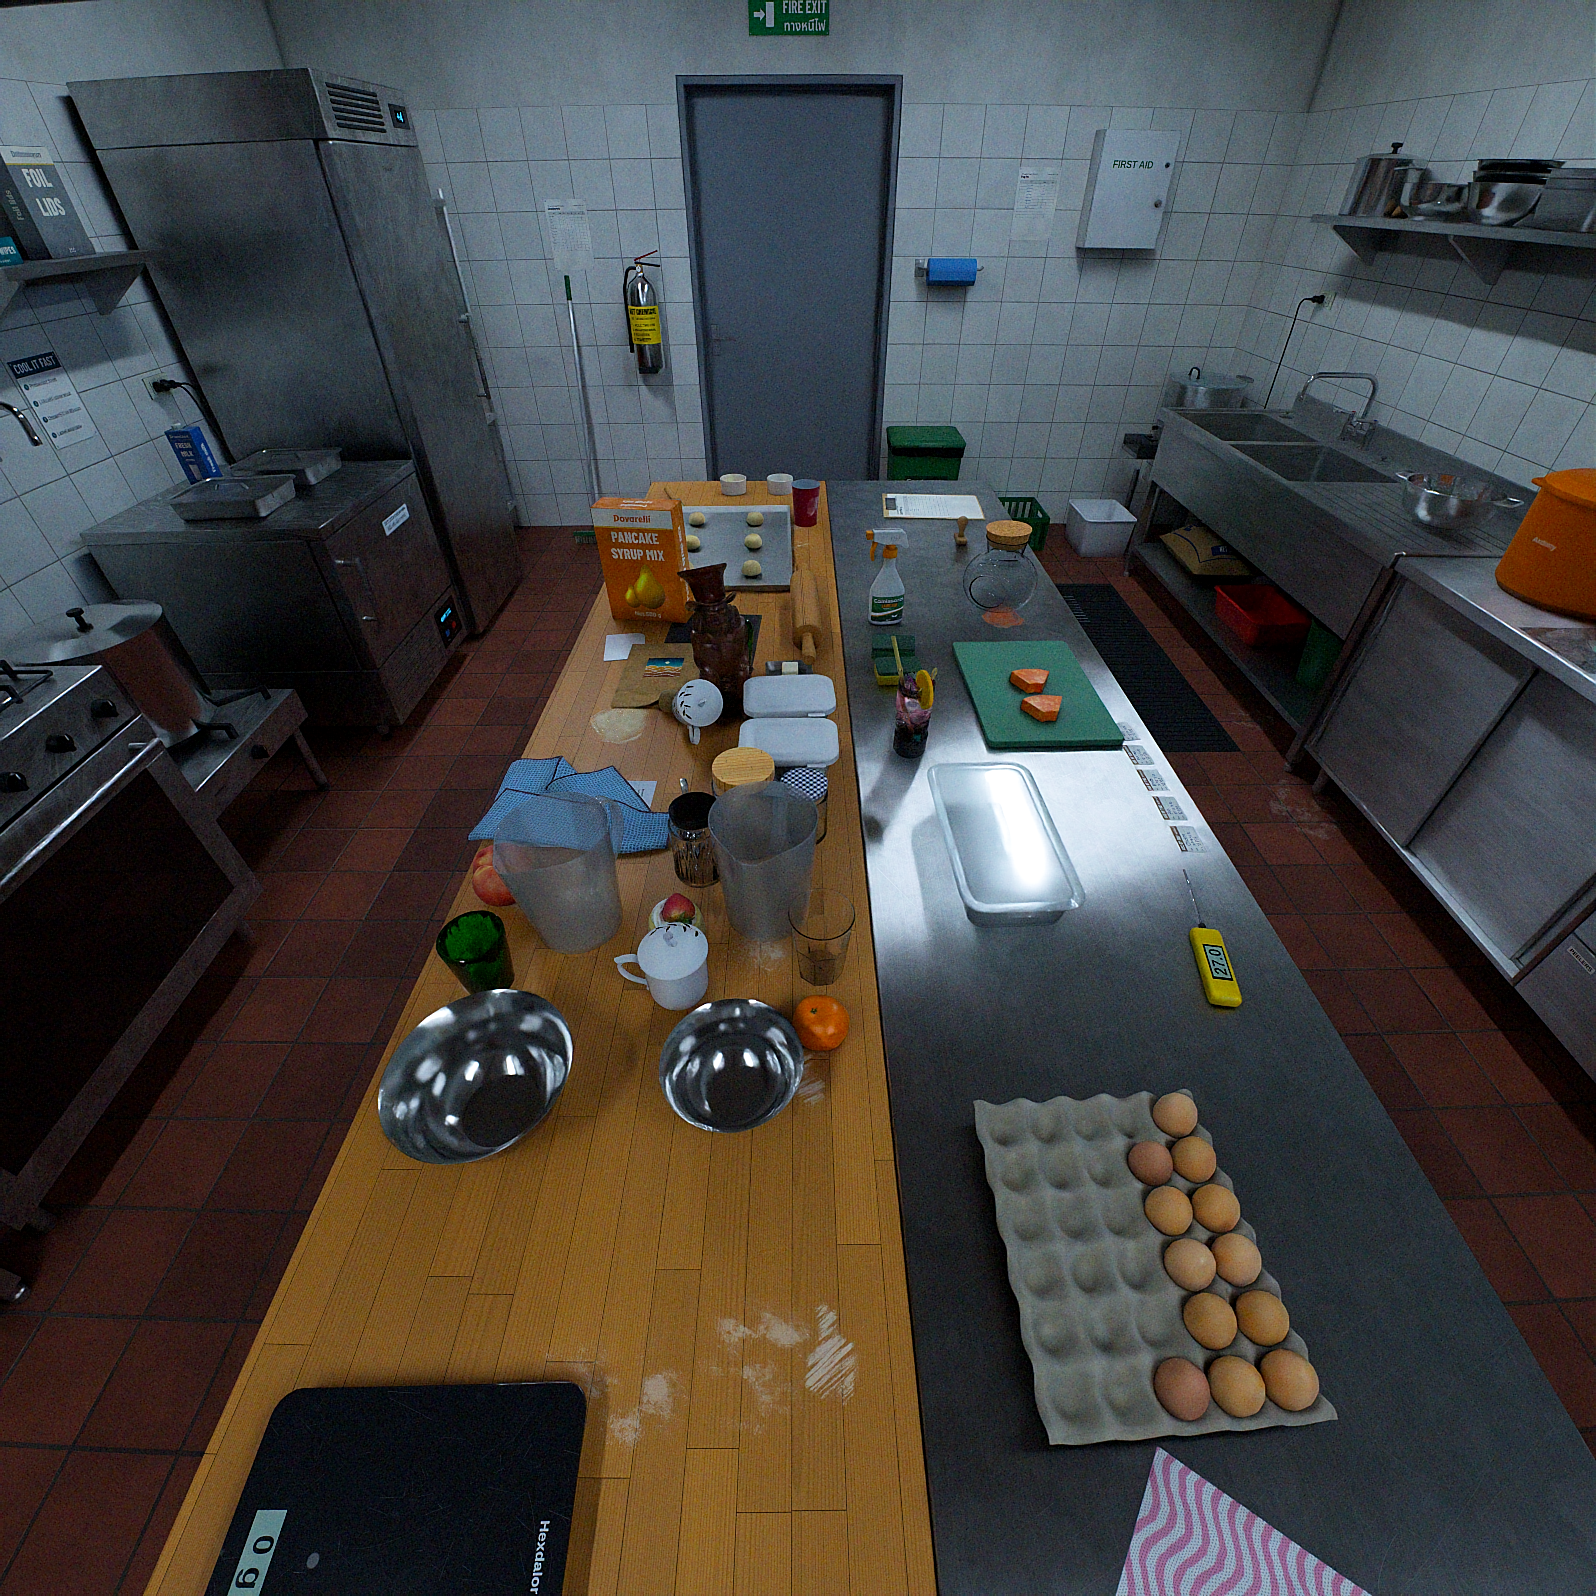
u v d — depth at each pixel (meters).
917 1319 0.671
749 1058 0.867
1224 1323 0.619
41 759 1.419
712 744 1.365
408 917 2.130
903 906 1.060
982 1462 0.592
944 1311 0.676
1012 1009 0.928
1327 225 3.205
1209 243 3.631
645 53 3.167
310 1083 1.731
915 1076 0.858
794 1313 0.675
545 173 3.439
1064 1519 0.564
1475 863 1.886
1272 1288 0.659
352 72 3.184
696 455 4.300
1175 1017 0.917
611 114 3.302
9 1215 1.323
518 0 3.046
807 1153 0.790
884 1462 0.593
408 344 2.723
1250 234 3.604
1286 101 3.268
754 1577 0.540
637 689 1.509
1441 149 2.599
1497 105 2.369
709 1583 0.538
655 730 1.400
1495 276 2.397
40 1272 1.409
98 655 1.822
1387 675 2.150
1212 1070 0.861
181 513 2.264
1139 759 1.326
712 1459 0.594
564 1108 0.829
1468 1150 1.595
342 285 2.491
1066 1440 0.581
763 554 2.054
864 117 3.396
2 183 1.924
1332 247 3.180
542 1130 0.809
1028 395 4.098
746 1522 0.564
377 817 2.467
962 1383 0.634
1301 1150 0.787
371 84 2.449
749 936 1.019
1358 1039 1.813
